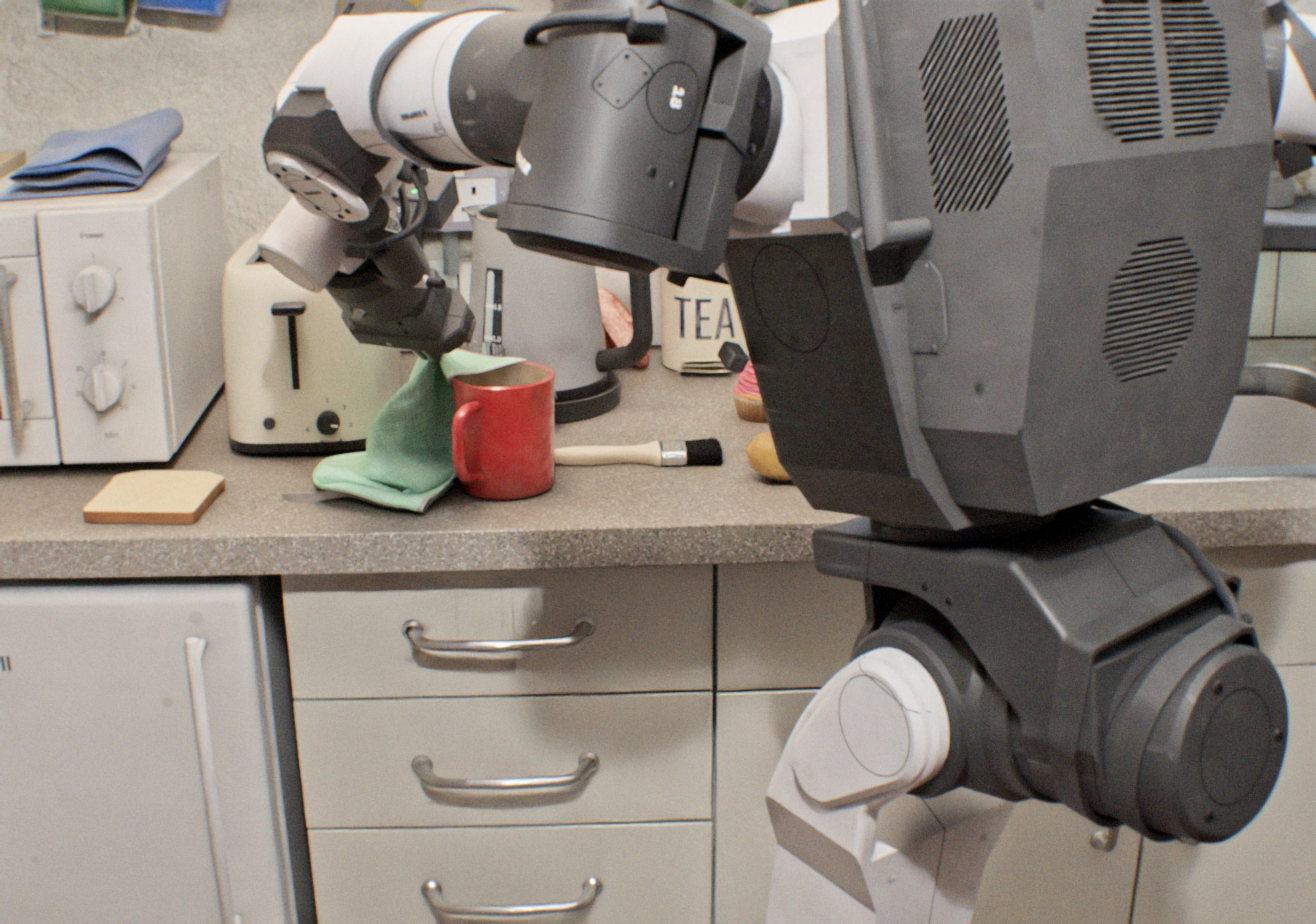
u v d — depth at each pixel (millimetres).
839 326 943
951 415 909
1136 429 927
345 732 1595
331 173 1059
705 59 876
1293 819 1672
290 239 1317
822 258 932
